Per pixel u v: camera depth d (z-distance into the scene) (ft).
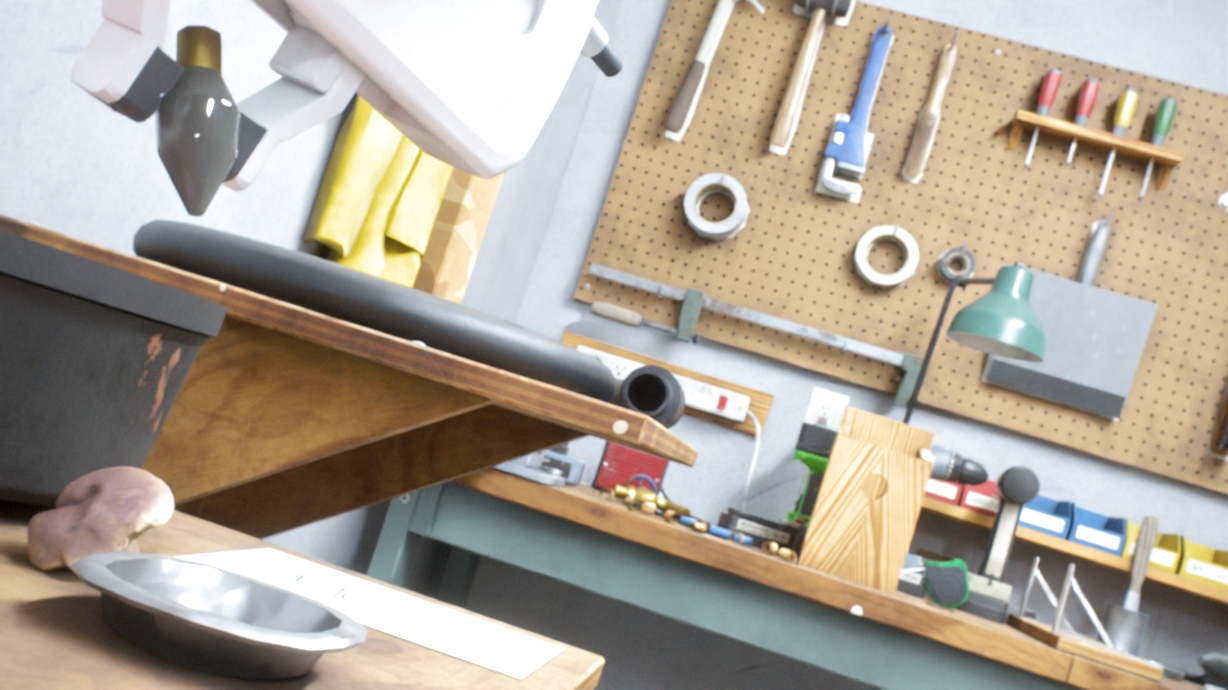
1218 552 7.655
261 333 2.790
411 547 6.512
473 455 4.105
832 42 8.345
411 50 1.188
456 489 6.359
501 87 1.287
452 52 1.225
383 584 2.498
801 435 7.459
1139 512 7.858
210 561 2.143
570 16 1.320
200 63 1.085
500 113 1.299
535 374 3.035
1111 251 7.979
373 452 4.145
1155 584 7.798
